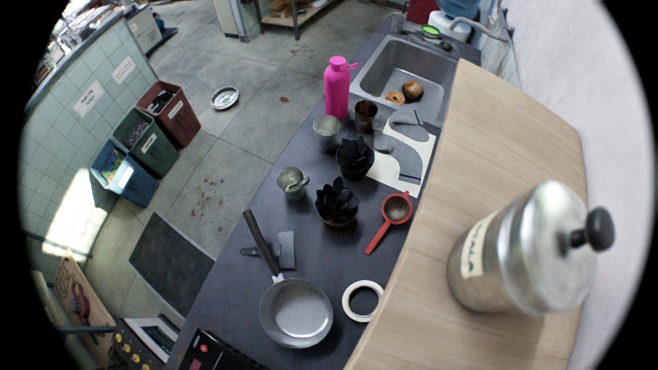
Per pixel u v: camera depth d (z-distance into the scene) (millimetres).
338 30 2420
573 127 225
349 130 752
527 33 463
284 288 547
